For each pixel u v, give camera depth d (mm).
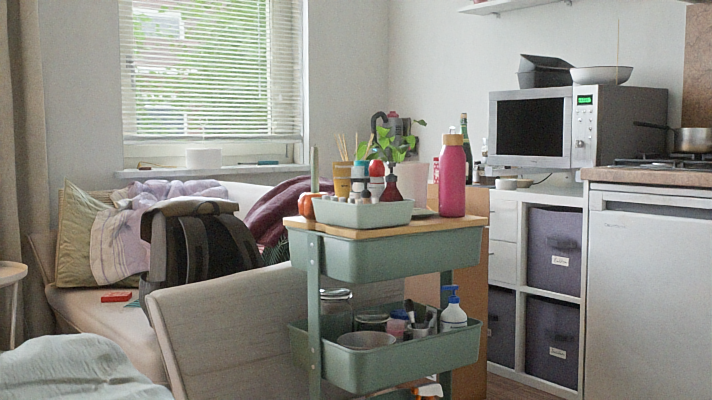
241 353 1883
